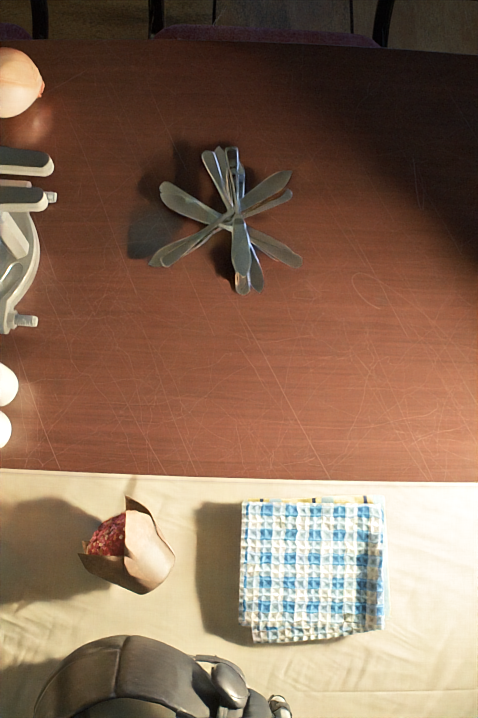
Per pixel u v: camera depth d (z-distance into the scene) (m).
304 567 0.858
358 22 1.841
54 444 0.900
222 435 0.902
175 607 0.865
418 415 0.907
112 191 0.958
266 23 1.838
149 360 0.918
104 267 0.939
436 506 0.887
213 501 0.888
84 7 1.847
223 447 0.900
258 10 1.846
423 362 0.919
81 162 0.965
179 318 0.928
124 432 0.903
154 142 0.970
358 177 0.962
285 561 0.859
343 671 0.851
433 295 0.934
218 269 0.939
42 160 0.705
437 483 0.892
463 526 0.882
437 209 0.955
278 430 0.904
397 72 0.991
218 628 0.861
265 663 0.853
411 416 0.907
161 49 0.996
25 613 0.862
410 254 0.944
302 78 0.988
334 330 0.926
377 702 0.845
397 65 0.993
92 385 0.913
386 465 0.896
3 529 0.880
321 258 0.942
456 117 0.979
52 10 1.846
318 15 1.844
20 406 0.908
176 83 0.986
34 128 0.974
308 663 0.853
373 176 0.963
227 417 0.906
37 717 0.659
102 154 0.967
